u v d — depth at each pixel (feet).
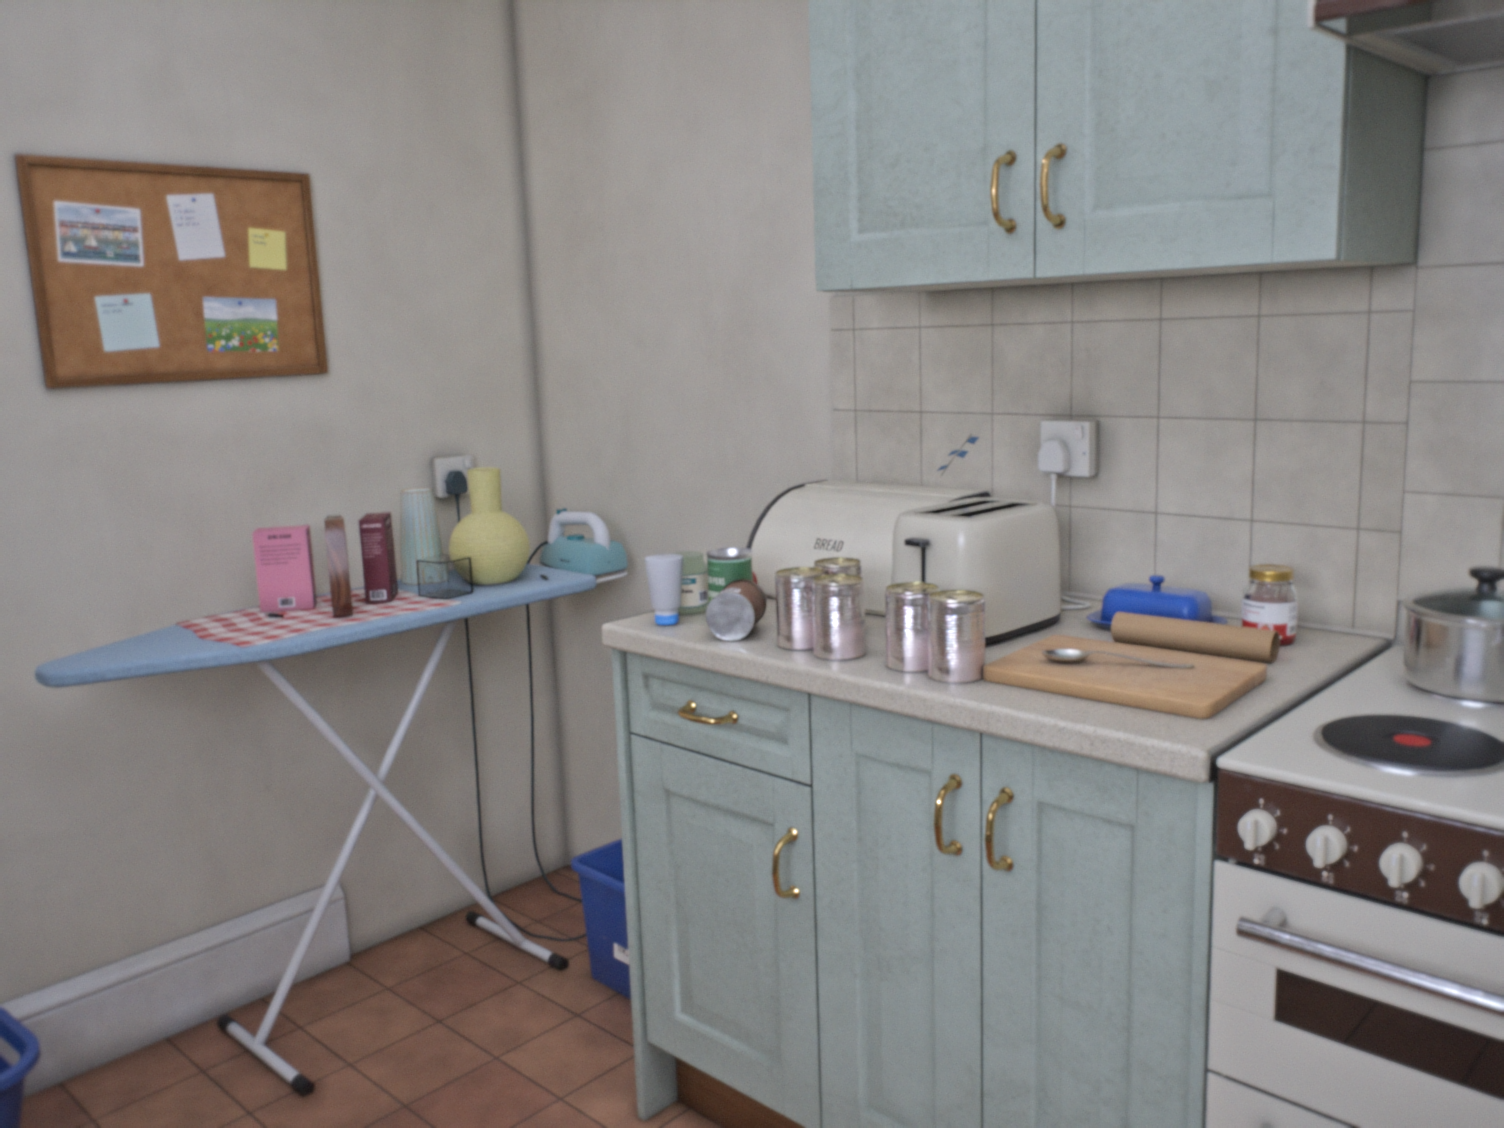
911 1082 5.789
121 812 8.017
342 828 9.174
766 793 6.158
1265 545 6.147
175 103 7.833
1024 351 6.907
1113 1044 5.010
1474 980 3.917
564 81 9.253
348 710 9.116
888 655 5.597
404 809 8.441
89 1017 7.927
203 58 7.929
